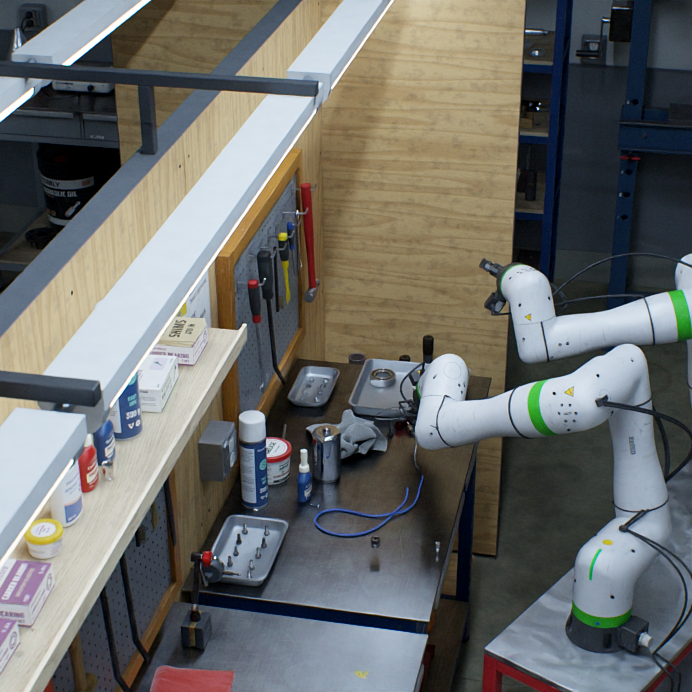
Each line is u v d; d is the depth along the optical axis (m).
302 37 3.968
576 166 6.529
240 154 2.529
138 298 2.041
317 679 3.048
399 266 4.476
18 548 2.237
